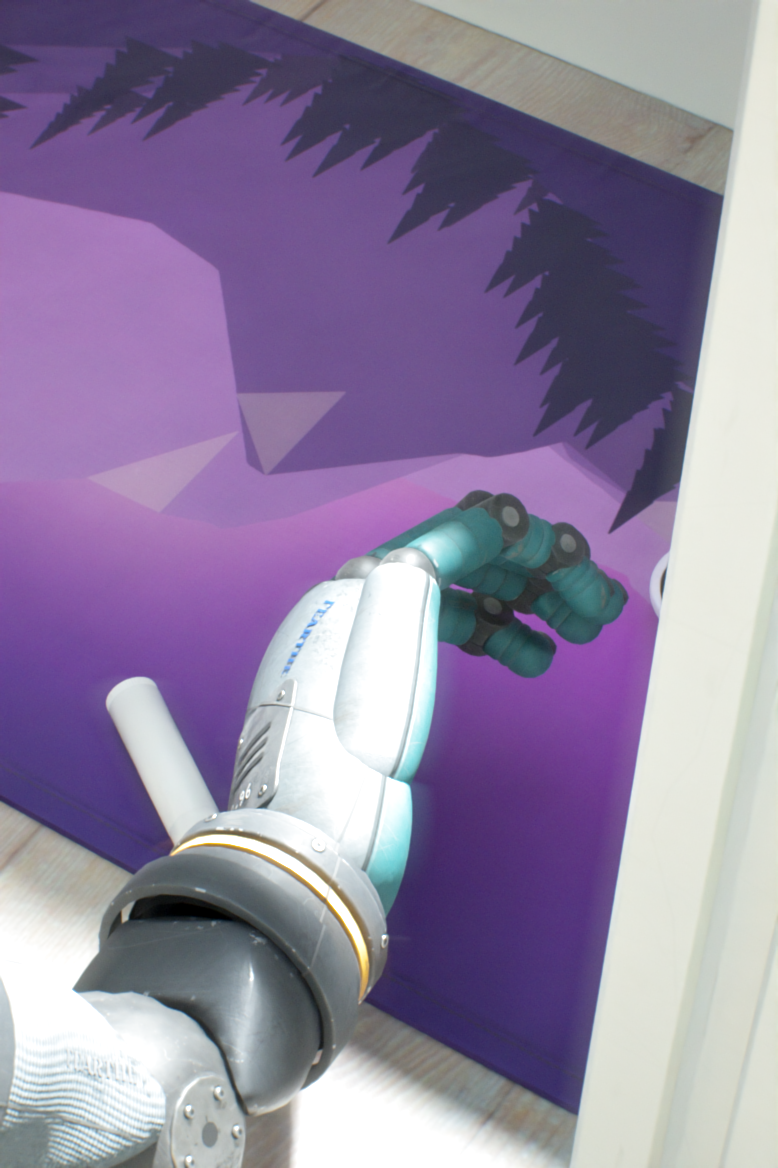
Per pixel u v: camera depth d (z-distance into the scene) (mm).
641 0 1113
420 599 768
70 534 954
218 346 1021
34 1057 622
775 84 331
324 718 755
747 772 411
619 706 913
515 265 1059
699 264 1065
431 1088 815
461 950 845
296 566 949
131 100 1117
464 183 1091
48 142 1097
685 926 431
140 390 1003
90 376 1007
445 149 1105
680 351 1031
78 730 896
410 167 1096
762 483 370
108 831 869
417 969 840
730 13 1094
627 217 1081
